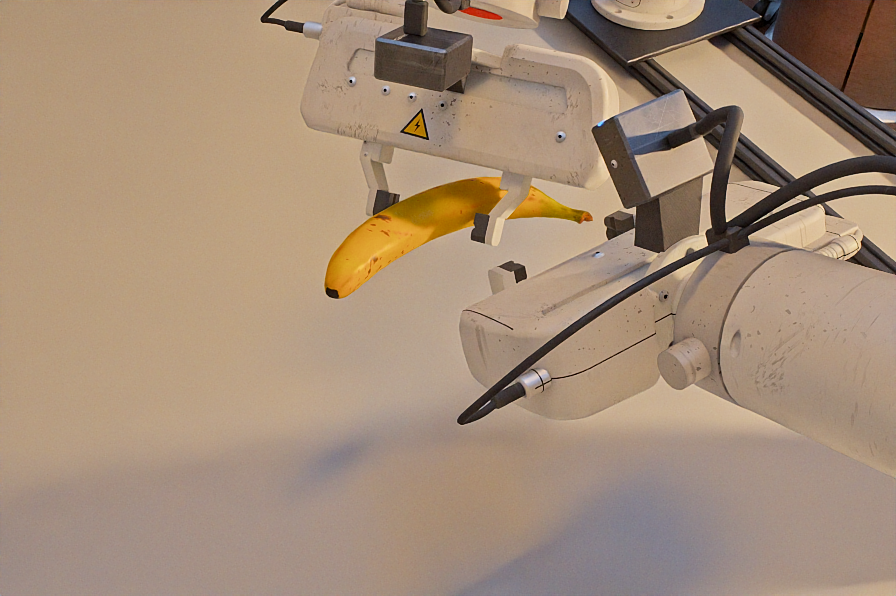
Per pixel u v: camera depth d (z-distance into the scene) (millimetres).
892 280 391
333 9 651
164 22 1147
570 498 722
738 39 1102
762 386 412
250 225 918
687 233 482
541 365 453
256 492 727
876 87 2167
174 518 713
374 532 704
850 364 373
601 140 468
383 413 774
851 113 992
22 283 870
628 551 693
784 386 400
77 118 1027
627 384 471
